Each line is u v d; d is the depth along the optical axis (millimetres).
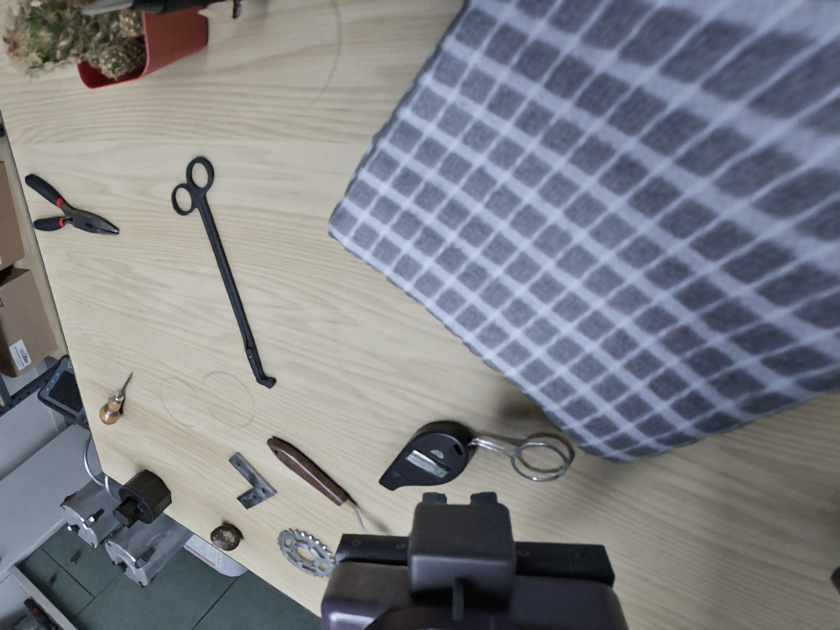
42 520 2076
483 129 124
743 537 169
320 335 286
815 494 145
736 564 176
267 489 436
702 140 89
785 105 81
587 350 133
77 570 1893
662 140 94
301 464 367
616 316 123
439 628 125
